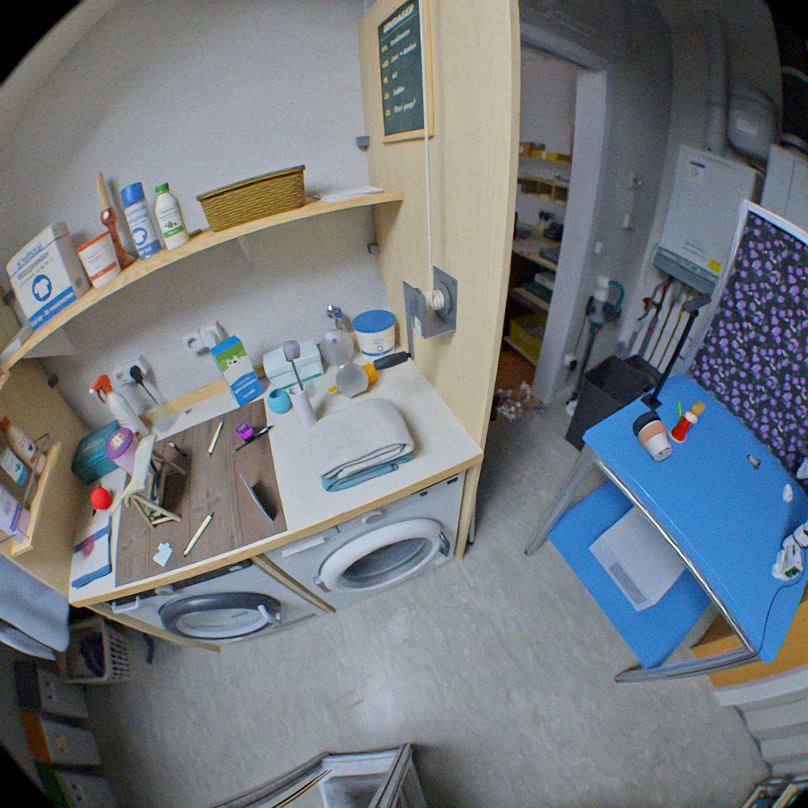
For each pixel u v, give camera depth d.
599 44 0.584
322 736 0.845
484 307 0.549
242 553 0.594
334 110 0.611
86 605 0.442
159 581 0.525
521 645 1.122
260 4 0.265
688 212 1.037
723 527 0.550
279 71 0.462
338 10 0.368
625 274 1.639
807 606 0.377
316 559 0.846
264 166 0.643
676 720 0.690
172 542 0.583
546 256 1.731
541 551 1.428
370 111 0.608
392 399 0.903
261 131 0.569
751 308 0.632
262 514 0.650
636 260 1.600
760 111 0.355
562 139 1.685
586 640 1.093
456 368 0.748
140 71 0.246
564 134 1.643
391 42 0.373
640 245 1.525
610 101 0.804
